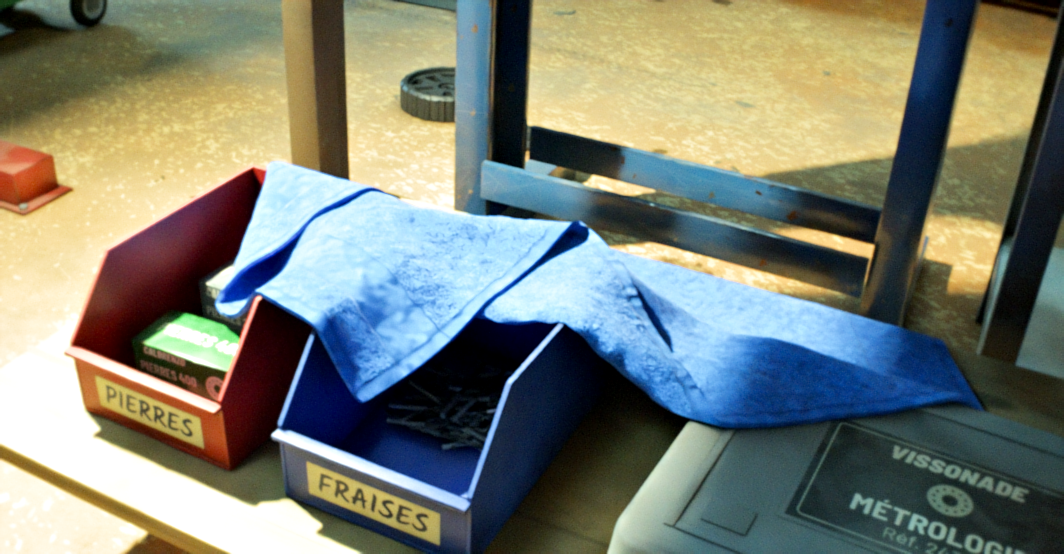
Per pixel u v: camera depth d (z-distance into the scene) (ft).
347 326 2.440
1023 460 2.278
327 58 3.658
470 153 4.602
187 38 7.382
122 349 2.787
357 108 6.333
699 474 2.199
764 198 4.525
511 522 2.444
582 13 8.214
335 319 2.423
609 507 2.499
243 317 2.869
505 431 2.275
